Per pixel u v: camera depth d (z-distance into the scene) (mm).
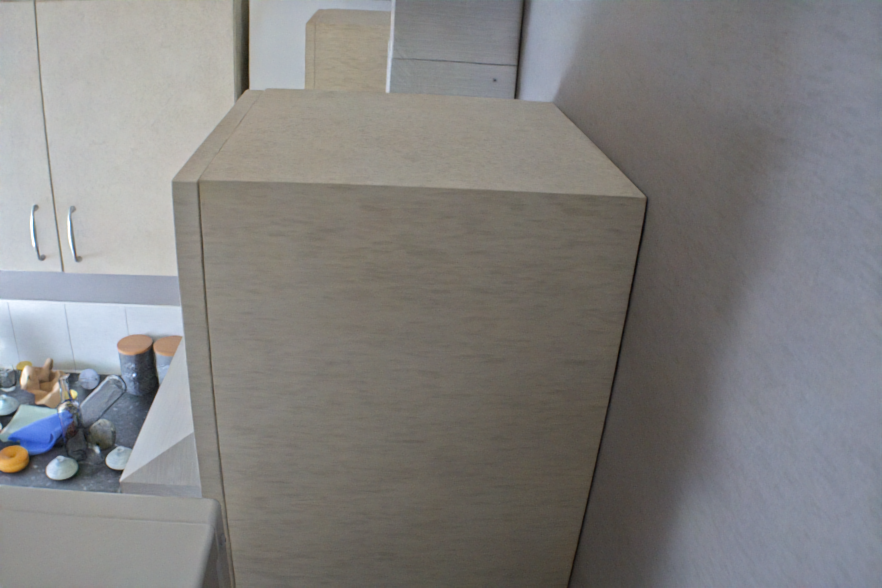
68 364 2395
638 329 502
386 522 584
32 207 1830
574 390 546
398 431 548
